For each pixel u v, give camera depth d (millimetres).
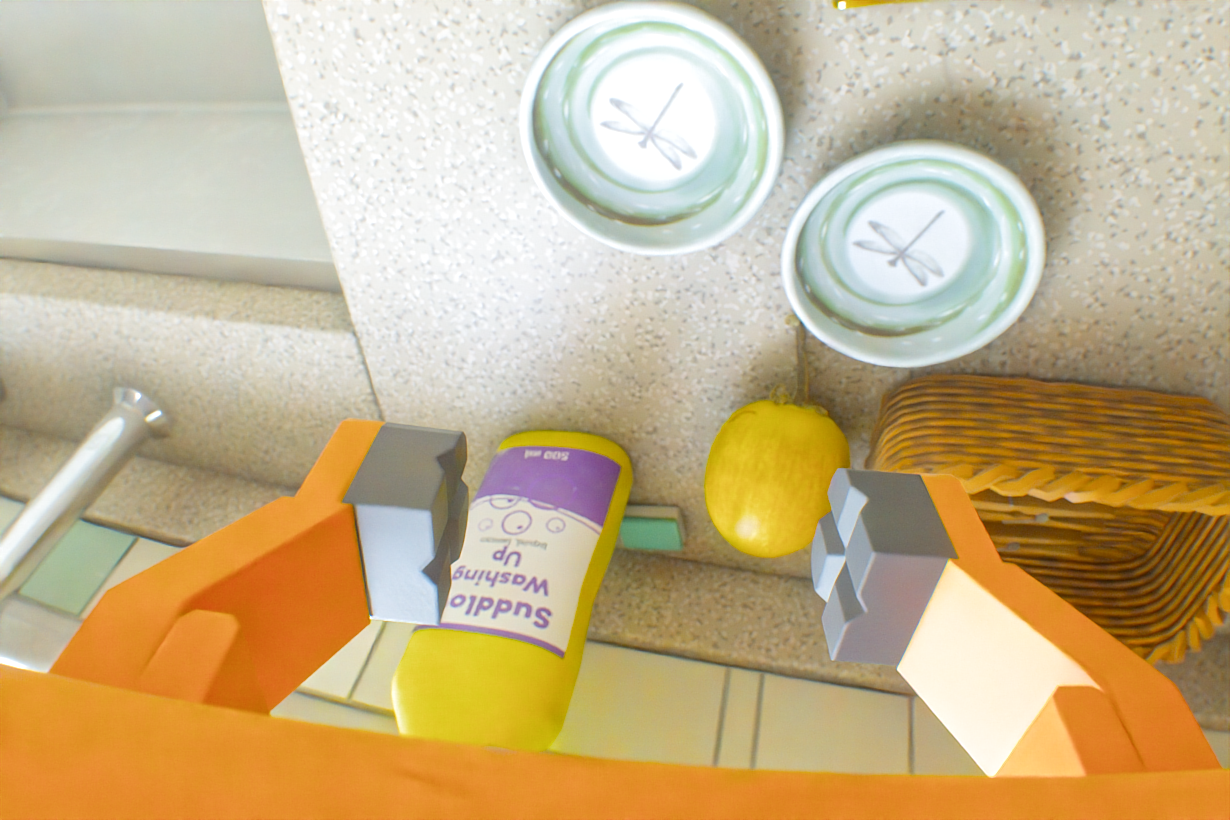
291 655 74
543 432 406
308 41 289
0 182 539
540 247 332
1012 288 272
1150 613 335
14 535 392
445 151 310
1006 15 227
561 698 306
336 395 433
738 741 380
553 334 364
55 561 472
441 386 407
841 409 353
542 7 262
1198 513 310
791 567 442
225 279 447
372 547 79
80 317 445
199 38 571
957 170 253
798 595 436
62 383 501
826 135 269
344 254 360
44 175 540
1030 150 254
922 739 375
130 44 586
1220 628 394
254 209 470
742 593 438
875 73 250
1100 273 277
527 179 311
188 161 534
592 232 293
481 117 296
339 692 405
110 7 566
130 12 566
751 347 342
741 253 311
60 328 458
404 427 88
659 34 248
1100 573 360
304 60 295
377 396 426
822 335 300
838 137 269
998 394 308
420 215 335
